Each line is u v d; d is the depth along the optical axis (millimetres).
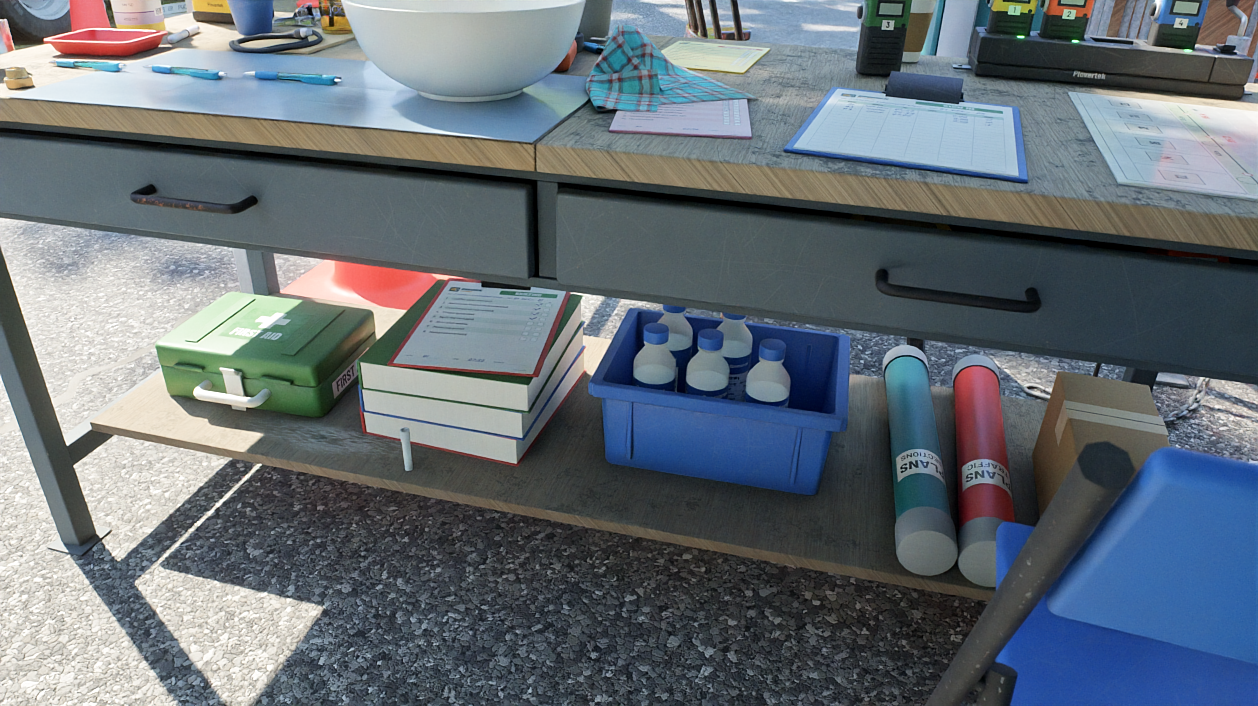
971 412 1382
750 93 1096
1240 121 1044
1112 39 1256
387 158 961
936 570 1143
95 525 1487
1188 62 1170
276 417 1445
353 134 918
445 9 1130
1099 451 348
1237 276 778
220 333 1481
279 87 1060
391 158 959
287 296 1848
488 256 963
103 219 1076
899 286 824
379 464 1340
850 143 881
